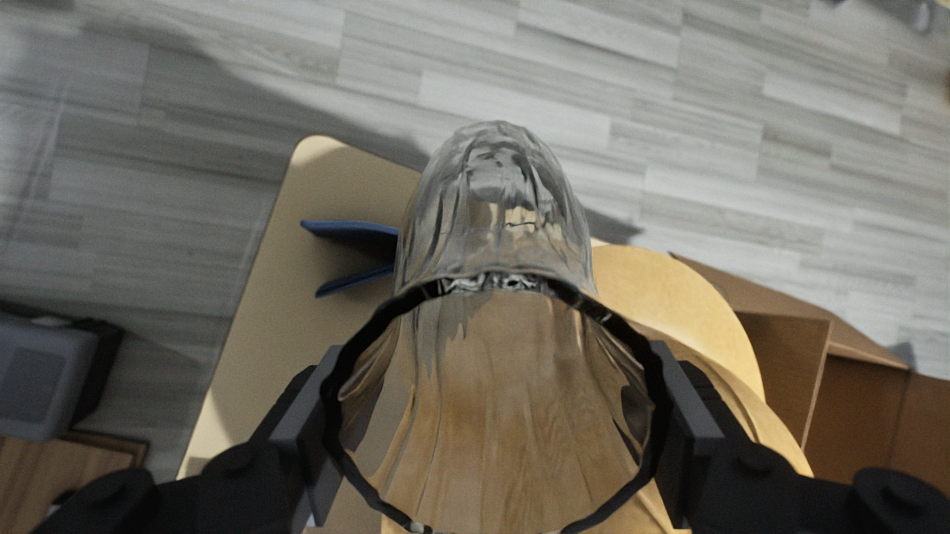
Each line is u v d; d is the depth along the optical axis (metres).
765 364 0.559
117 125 1.045
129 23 1.048
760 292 0.821
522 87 1.291
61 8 1.015
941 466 0.705
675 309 0.311
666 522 0.197
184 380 1.087
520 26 1.287
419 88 1.218
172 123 1.073
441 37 1.231
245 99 1.112
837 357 0.883
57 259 1.020
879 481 0.070
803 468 0.226
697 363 0.258
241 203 1.113
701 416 0.087
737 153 1.481
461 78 1.246
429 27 1.222
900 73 1.656
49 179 1.014
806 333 0.515
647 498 0.203
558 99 1.320
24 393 0.859
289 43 1.135
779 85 1.519
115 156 1.045
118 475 0.078
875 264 1.640
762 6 1.497
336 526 0.477
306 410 0.094
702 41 1.441
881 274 1.648
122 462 1.030
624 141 1.376
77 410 0.941
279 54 1.130
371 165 0.481
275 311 0.459
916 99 1.678
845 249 1.603
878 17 1.626
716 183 1.462
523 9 1.289
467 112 1.252
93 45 1.031
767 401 0.539
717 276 0.798
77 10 1.023
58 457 0.999
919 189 1.689
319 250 0.469
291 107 1.138
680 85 1.423
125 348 1.056
